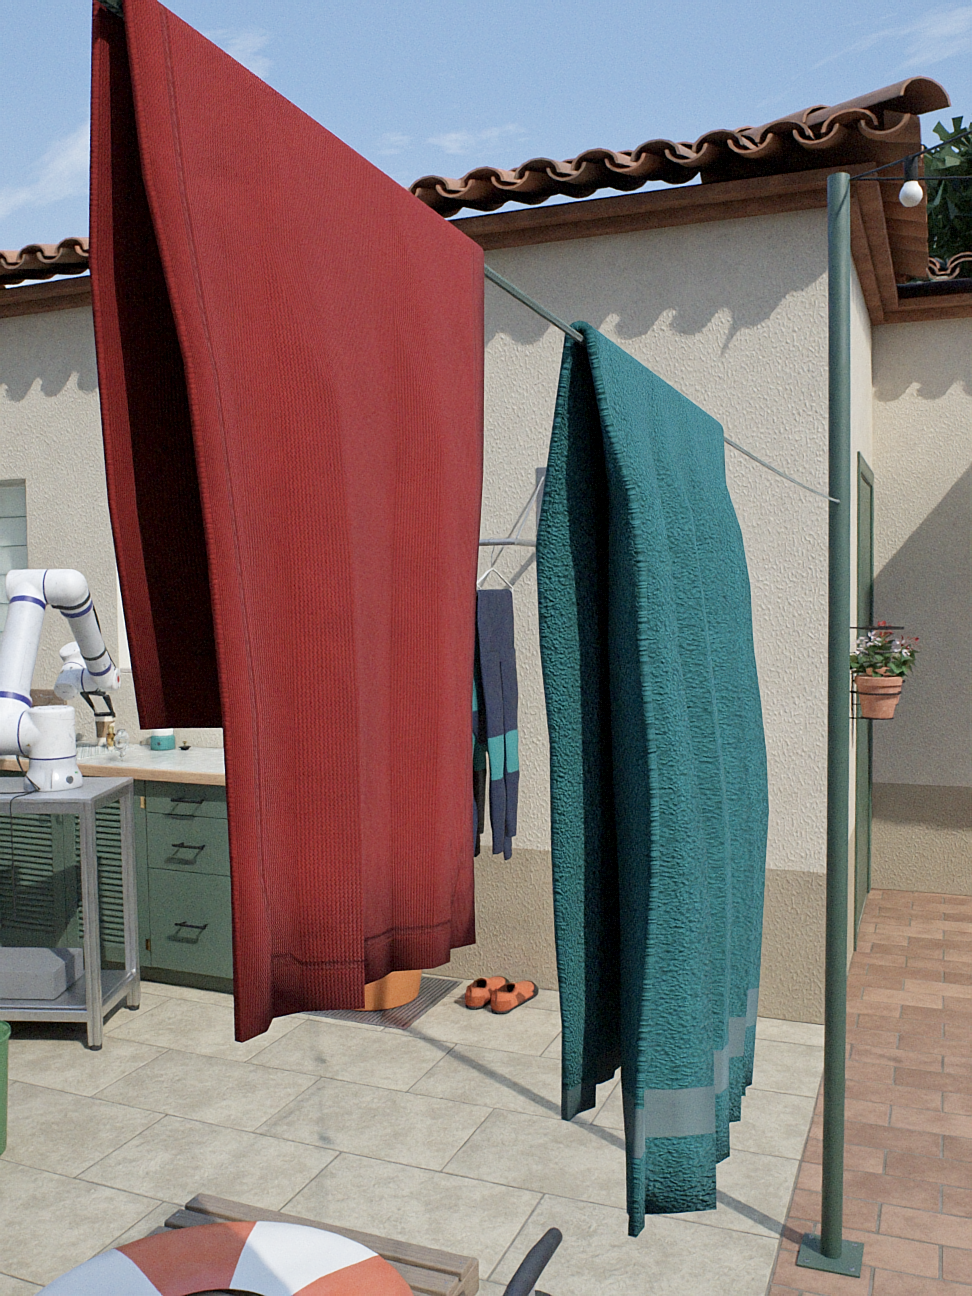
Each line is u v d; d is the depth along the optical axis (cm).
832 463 247.1
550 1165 301.8
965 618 549.8
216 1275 198.7
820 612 389.4
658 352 406.0
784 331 388.8
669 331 404.1
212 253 34.1
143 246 34.1
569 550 75.5
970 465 545.2
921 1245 261.2
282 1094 346.4
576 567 75.9
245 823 34.4
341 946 39.0
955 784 555.6
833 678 249.3
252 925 35.0
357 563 40.3
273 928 37.5
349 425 40.2
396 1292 193.5
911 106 357.4
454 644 47.5
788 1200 282.4
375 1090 348.9
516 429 428.3
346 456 39.2
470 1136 319.1
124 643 509.6
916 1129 318.1
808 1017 398.1
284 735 37.7
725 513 104.7
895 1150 306.6
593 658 77.1
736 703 95.3
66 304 500.1
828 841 252.2
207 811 426.3
